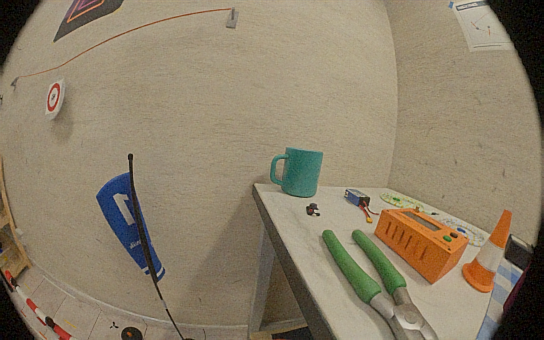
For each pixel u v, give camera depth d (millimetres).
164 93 317
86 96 255
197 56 311
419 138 372
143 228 292
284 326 511
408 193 413
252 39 324
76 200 305
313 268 126
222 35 308
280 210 247
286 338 436
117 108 294
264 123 380
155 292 429
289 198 305
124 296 410
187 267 428
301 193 310
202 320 503
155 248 394
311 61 364
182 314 477
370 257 131
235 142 377
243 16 302
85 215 322
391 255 136
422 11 194
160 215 378
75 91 236
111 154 315
